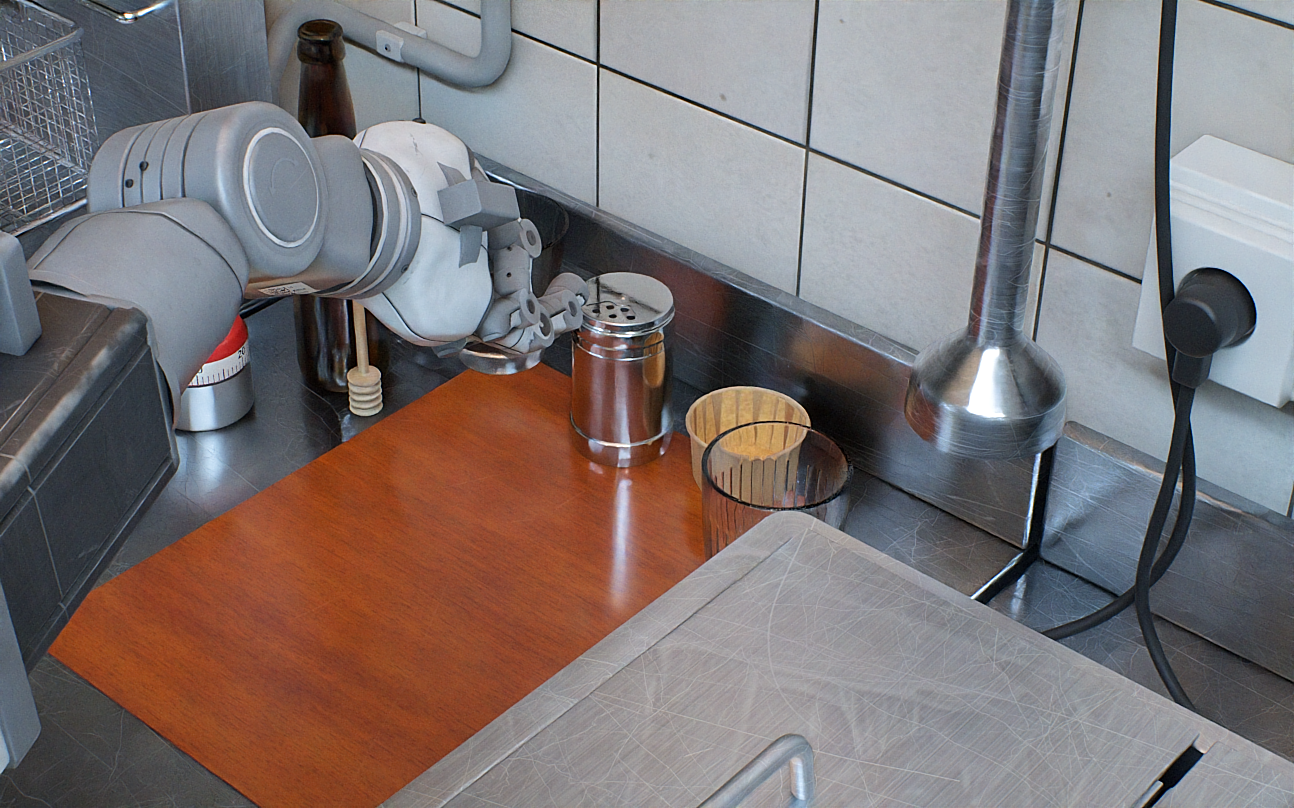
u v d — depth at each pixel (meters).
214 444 1.297
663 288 1.260
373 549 1.215
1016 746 0.742
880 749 0.739
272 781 1.064
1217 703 1.124
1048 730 0.748
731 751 0.737
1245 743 0.754
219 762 1.074
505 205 0.872
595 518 1.242
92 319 0.665
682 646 0.781
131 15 1.296
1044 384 1.094
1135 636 1.166
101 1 1.310
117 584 1.186
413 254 0.845
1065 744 0.743
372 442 1.300
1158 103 0.976
